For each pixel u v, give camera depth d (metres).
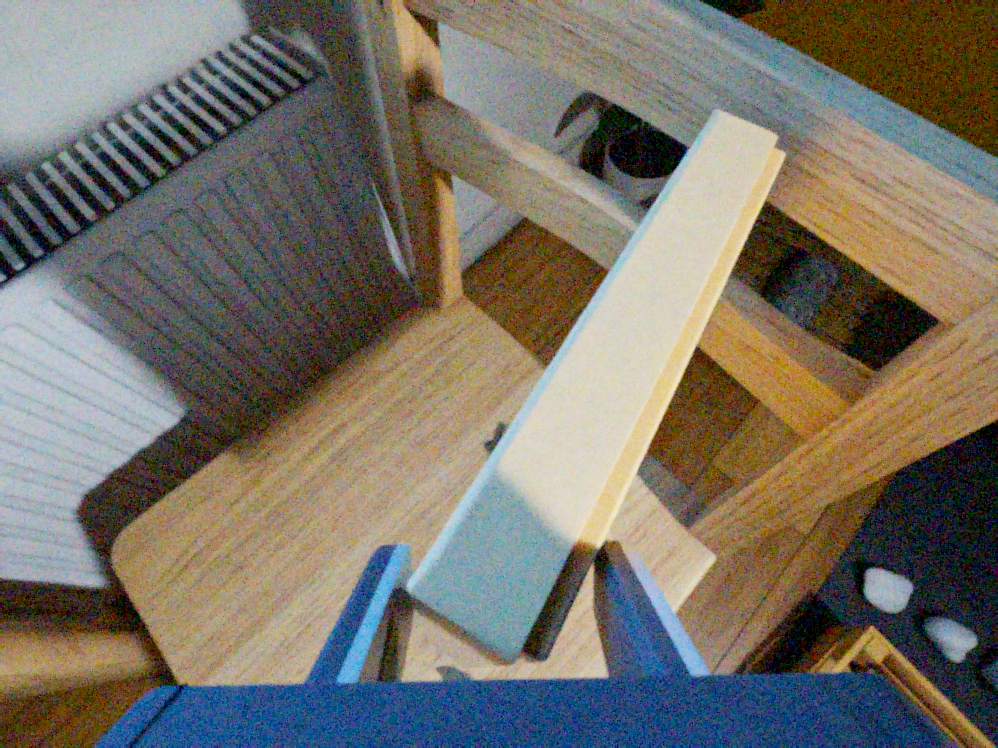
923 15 0.796
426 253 0.514
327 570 0.476
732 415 0.982
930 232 0.187
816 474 0.296
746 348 0.290
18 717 0.846
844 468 0.278
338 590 0.468
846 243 0.217
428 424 0.532
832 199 0.210
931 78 0.842
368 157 0.790
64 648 0.520
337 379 0.562
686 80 0.231
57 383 0.507
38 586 0.649
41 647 0.498
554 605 0.108
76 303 0.474
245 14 0.551
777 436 0.959
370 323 0.827
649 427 0.131
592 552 0.114
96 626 0.584
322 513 0.499
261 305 0.632
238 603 0.469
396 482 0.507
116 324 0.512
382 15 0.331
